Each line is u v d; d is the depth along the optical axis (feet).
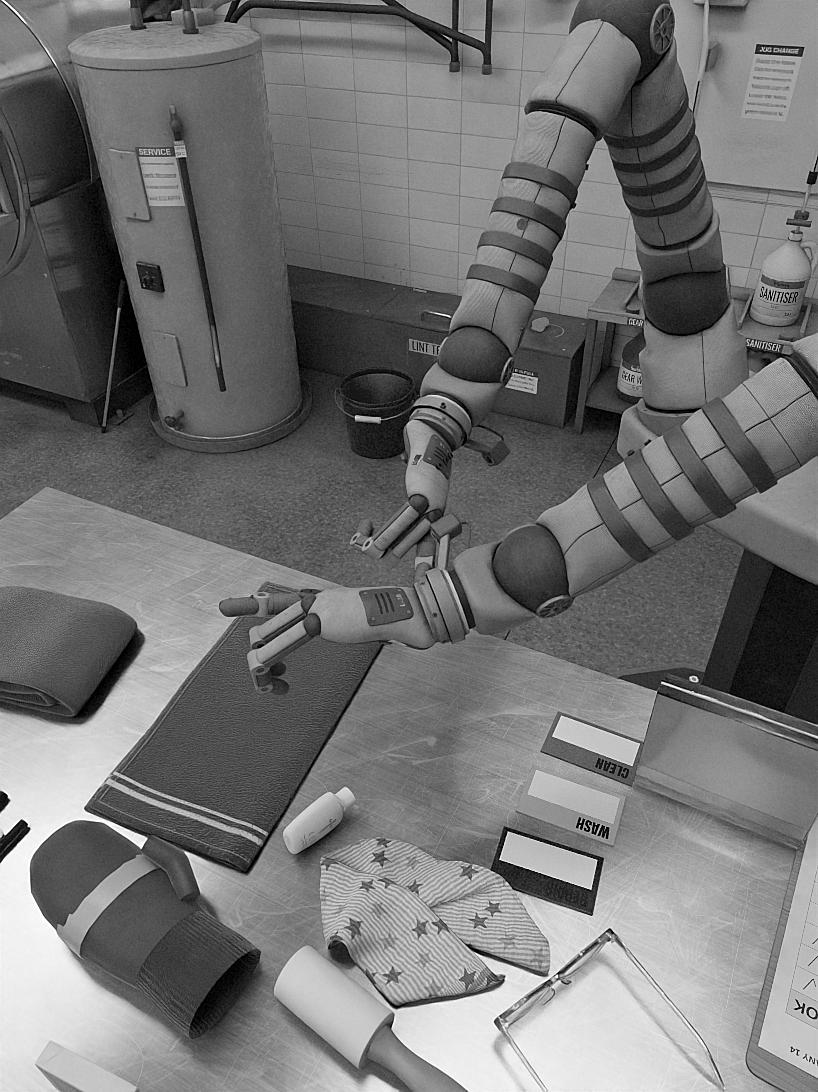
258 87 8.293
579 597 8.090
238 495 9.491
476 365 2.765
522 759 3.185
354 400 10.180
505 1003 2.514
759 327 8.875
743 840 2.908
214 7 8.657
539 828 2.960
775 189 8.779
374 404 9.399
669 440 2.060
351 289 11.378
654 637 7.662
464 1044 2.430
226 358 9.501
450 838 2.937
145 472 9.883
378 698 3.428
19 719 3.382
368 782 3.120
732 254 9.354
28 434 10.590
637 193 3.247
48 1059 2.244
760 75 8.196
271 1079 2.370
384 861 2.842
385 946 2.620
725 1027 2.451
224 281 8.953
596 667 7.397
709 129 8.673
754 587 4.980
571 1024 2.465
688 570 8.359
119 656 3.638
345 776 3.142
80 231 9.546
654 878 2.808
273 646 2.213
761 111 8.370
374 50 9.807
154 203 8.360
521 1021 2.474
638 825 2.961
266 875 2.844
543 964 2.556
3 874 2.866
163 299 9.061
